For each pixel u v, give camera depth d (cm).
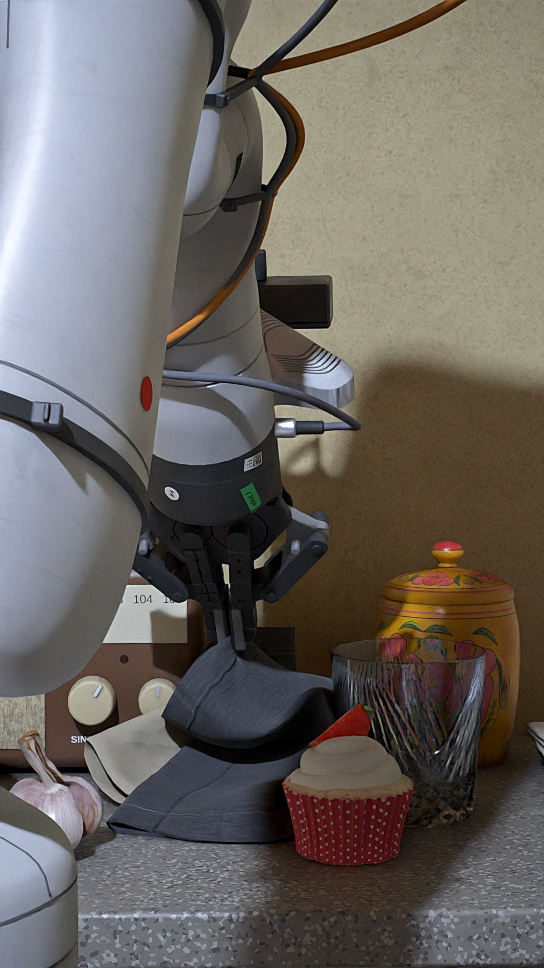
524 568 117.9
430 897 80.7
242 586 95.8
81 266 40.0
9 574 37.4
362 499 117.4
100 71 41.8
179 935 78.6
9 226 39.3
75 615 39.3
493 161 116.1
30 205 39.6
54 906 41.2
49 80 41.1
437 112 115.9
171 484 88.0
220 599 97.1
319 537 93.1
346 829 85.7
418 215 116.3
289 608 117.8
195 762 100.5
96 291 40.4
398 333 116.8
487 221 116.4
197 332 81.2
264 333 91.5
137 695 105.3
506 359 117.0
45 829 43.0
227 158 75.7
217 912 78.7
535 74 115.8
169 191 43.9
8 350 38.0
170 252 44.2
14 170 40.1
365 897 80.8
